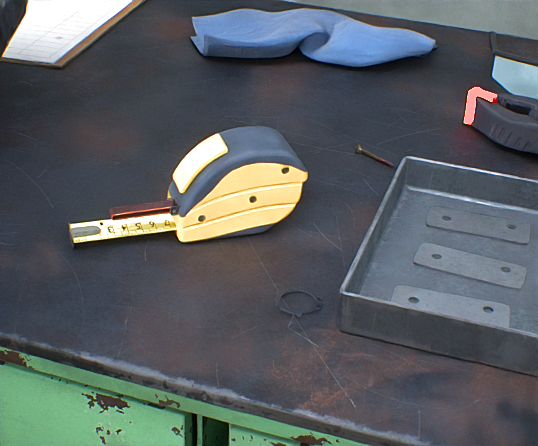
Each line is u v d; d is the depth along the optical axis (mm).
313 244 680
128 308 603
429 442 511
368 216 718
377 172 780
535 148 807
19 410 645
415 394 544
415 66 992
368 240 634
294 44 960
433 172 739
